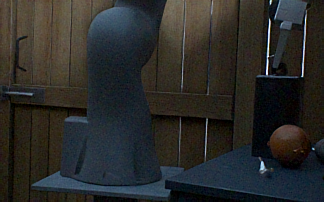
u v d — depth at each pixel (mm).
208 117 1425
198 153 1470
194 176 659
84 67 1675
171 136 1514
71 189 992
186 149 1490
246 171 712
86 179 1043
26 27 1803
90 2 1654
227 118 1396
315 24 1346
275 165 776
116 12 1048
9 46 1820
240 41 1371
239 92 1377
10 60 1822
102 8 1630
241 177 665
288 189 600
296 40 1373
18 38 1733
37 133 1792
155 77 1537
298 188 609
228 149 1422
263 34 1348
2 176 1859
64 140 1113
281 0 830
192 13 1466
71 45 1700
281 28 821
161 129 1531
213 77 1439
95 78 1045
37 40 1778
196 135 1472
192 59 1471
